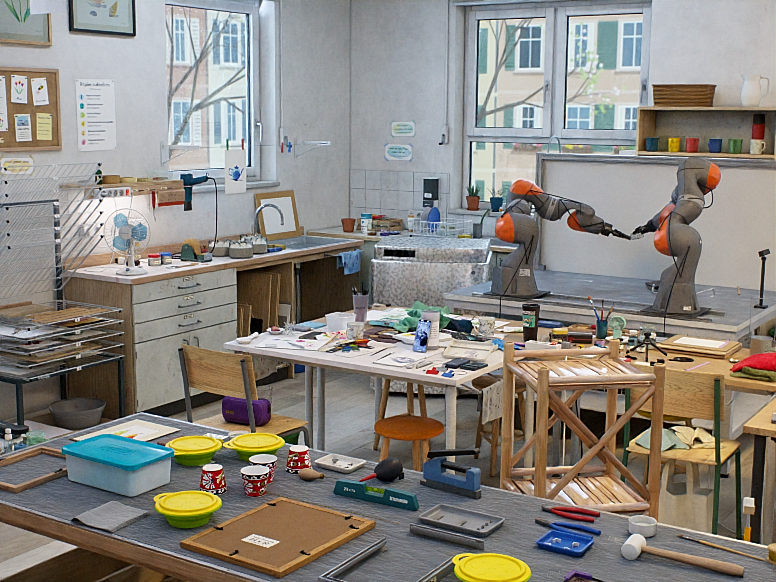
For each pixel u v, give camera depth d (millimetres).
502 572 2113
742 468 5699
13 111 6038
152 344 6318
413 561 2272
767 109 6688
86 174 6044
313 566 2243
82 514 2480
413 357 4835
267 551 2283
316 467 2864
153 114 6940
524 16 7956
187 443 2910
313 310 8354
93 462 2675
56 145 6307
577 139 7880
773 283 6462
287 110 8074
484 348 4858
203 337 6679
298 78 8148
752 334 6697
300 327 5435
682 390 4347
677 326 5577
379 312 5939
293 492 2676
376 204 8712
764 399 6158
